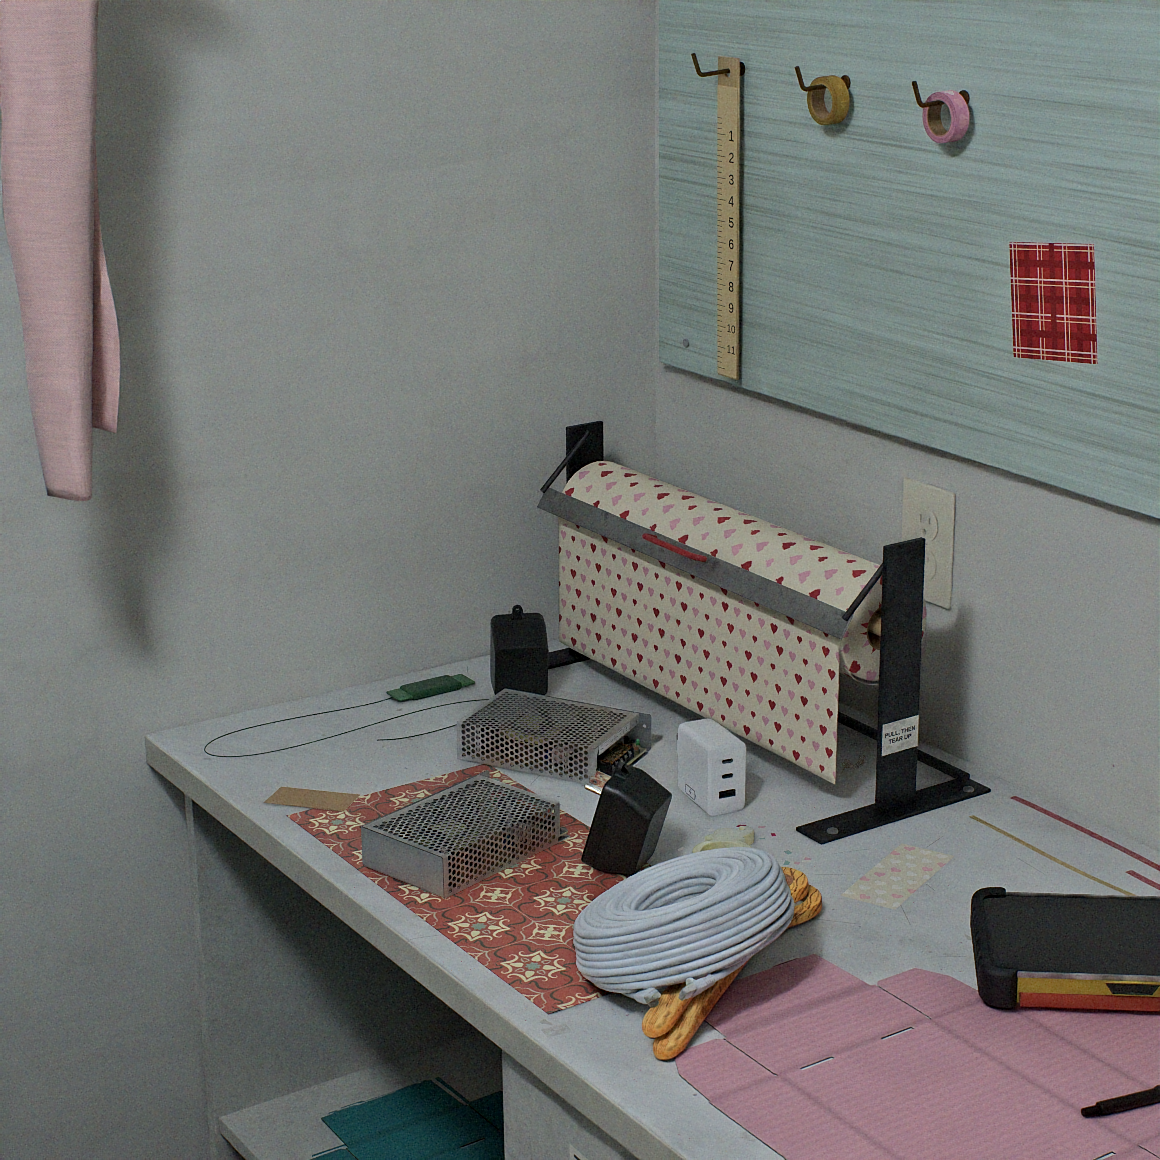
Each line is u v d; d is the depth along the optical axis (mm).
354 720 2292
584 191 2388
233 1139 2368
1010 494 2060
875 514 2226
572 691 2361
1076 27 1863
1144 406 1877
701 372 2393
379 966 2457
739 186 2279
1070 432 1954
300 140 2195
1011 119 1944
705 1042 1677
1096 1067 1637
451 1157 2305
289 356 2248
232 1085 2392
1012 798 2090
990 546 2095
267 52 2153
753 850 1778
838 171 2147
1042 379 1970
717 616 2159
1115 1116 1575
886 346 2135
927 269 2068
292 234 2216
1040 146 1921
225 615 2284
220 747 2229
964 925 1853
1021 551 2061
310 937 2398
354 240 2254
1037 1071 1632
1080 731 2040
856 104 2108
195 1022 2390
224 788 2134
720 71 2227
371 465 2332
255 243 2197
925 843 2001
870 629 2035
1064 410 1955
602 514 2288
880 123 2085
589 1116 1639
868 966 1789
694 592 2185
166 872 2323
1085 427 1938
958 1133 1557
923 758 2147
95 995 2315
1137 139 1830
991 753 2147
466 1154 2310
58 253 1839
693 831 2031
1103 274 1888
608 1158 1654
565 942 1830
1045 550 2035
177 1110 2406
